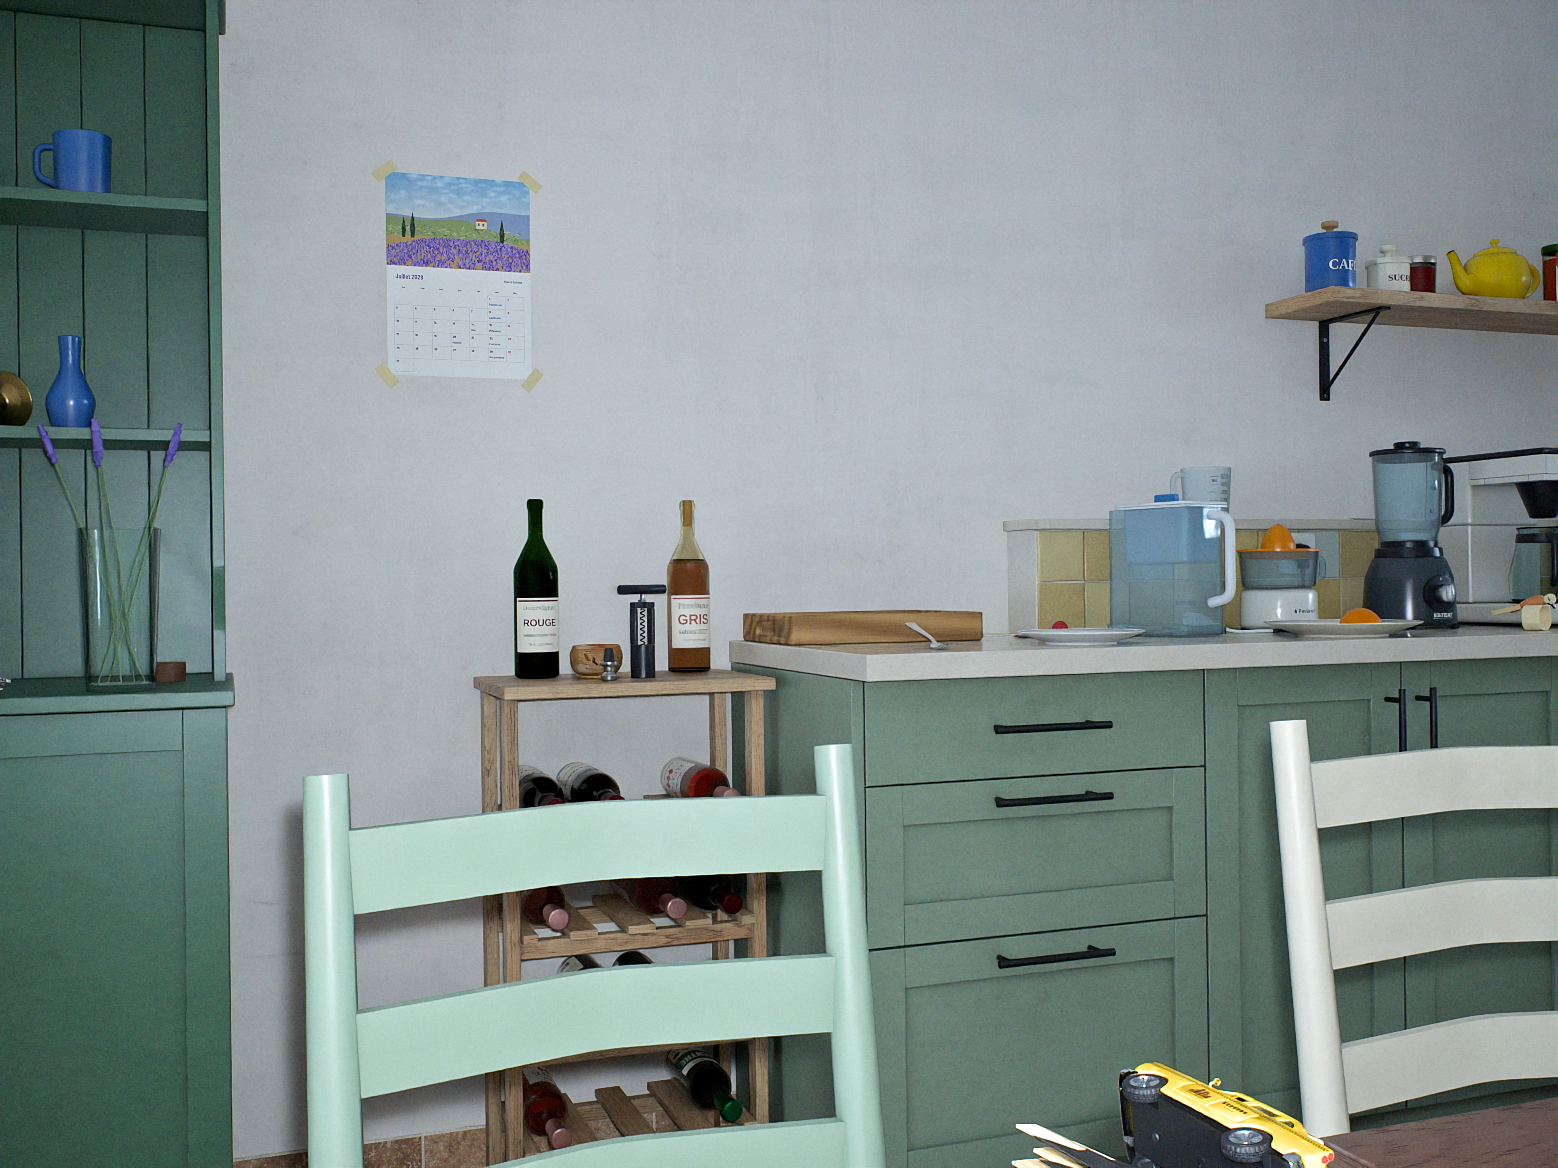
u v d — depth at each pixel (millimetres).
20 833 1965
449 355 2603
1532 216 3448
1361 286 3279
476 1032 963
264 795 2497
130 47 2406
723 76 2779
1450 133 3366
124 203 2237
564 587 2672
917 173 2914
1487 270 3218
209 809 2037
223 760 2044
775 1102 2563
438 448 2597
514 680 2483
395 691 2570
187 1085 2026
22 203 2215
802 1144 1029
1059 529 2889
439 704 2596
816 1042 2380
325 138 2535
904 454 2901
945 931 2283
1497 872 2665
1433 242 3348
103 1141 1998
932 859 2285
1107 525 2905
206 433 2274
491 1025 968
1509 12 3427
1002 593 2973
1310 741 2527
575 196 2682
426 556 2589
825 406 2845
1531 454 2944
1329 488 3247
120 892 2006
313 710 2524
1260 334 3187
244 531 2488
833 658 2295
